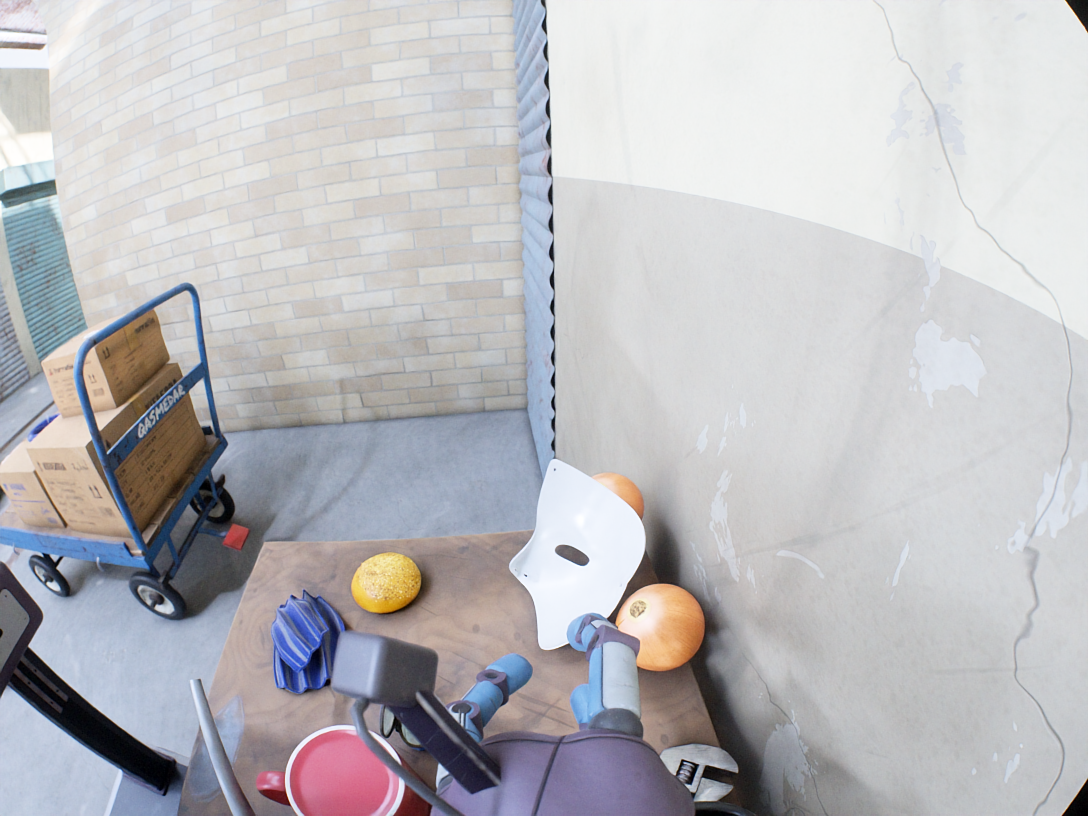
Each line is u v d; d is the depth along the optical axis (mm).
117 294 1733
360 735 79
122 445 863
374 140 1615
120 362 978
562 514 465
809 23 156
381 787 197
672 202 401
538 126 1131
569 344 1040
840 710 185
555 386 1322
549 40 835
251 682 333
